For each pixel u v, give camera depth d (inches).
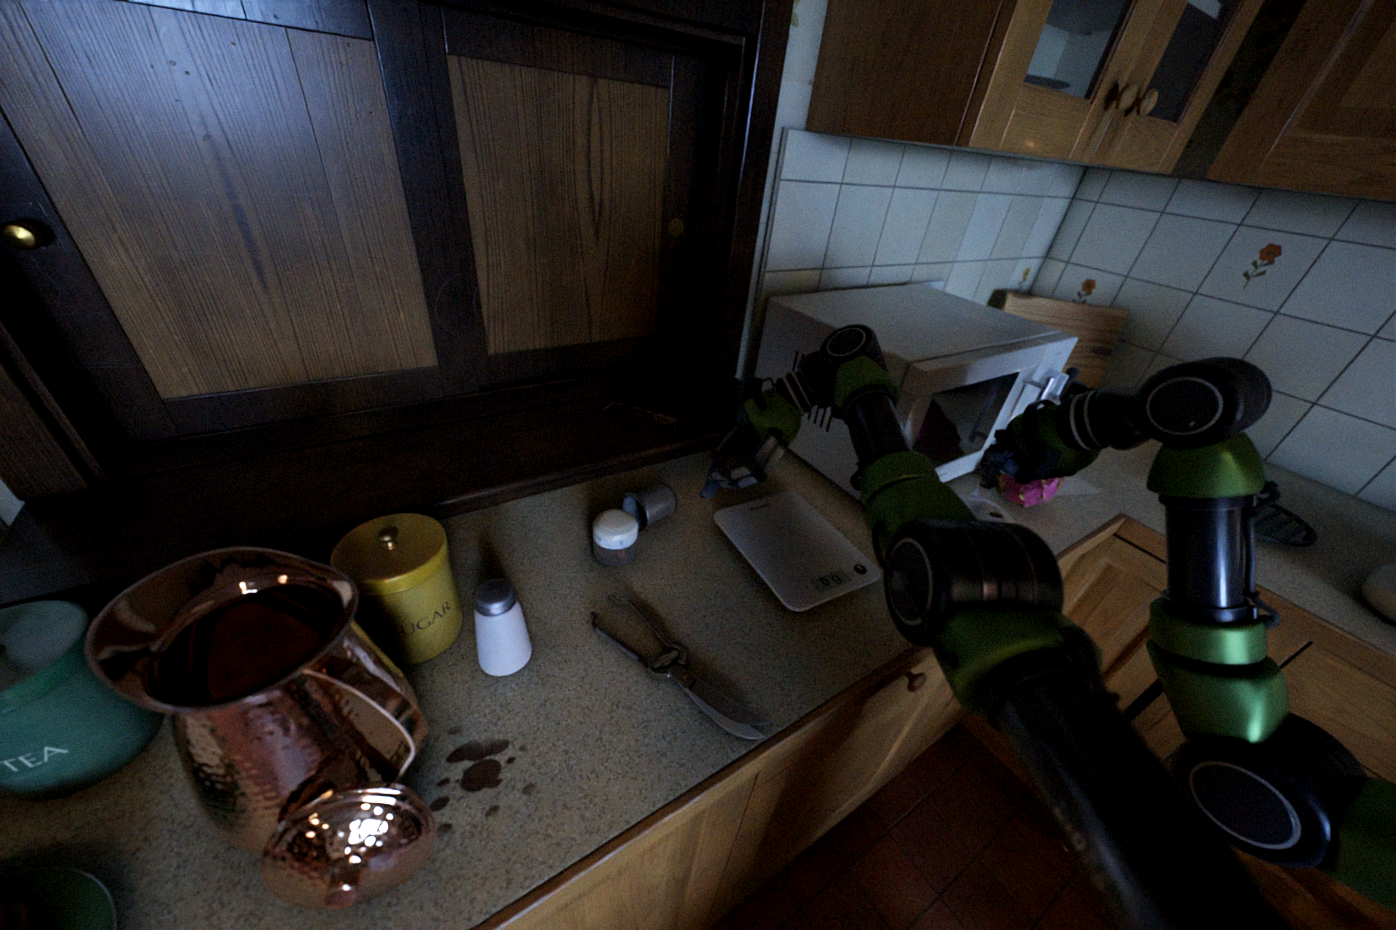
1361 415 41.89
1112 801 9.98
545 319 35.43
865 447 21.86
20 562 19.66
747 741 20.72
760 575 27.73
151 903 14.98
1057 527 35.21
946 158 41.56
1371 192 32.19
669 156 33.99
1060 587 14.40
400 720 13.45
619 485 34.16
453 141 27.44
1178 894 8.74
